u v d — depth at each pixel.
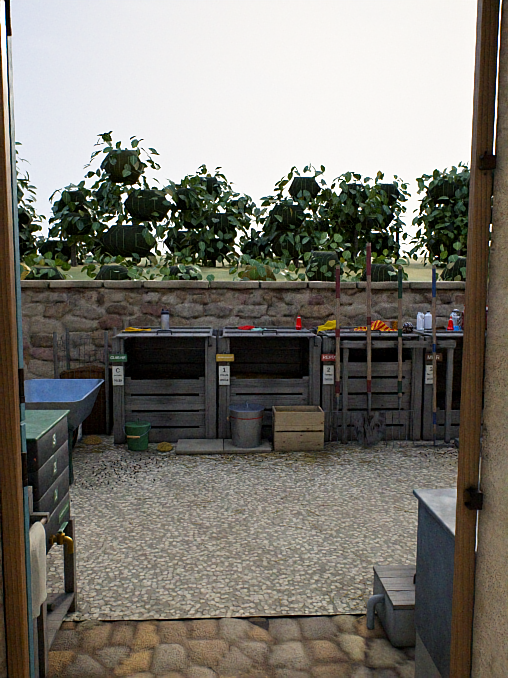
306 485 3.869
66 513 2.290
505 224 1.159
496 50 1.176
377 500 3.610
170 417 4.848
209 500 3.597
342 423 4.829
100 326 5.605
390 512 3.425
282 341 5.570
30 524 1.861
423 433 4.952
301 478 4.002
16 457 1.211
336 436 4.939
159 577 2.666
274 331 4.968
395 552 2.926
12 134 1.206
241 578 2.659
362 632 2.265
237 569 2.739
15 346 1.203
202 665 2.074
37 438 1.919
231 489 3.791
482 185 1.202
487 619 1.240
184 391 4.832
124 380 4.797
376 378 4.922
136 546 2.972
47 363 5.619
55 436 2.139
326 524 3.251
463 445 1.260
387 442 4.911
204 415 4.862
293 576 2.680
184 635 2.243
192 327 5.368
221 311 5.642
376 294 5.712
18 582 1.237
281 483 3.906
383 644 2.180
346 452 4.615
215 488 3.808
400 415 4.949
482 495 1.241
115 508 3.471
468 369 1.241
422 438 4.963
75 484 3.871
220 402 4.834
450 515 1.660
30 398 4.469
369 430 4.749
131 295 5.587
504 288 1.165
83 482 3.910
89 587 2.576
